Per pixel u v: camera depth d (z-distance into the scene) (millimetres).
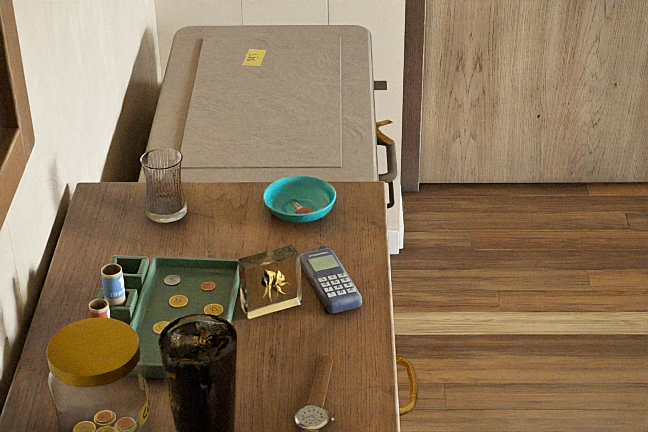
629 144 3294
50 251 1766
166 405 1461
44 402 1468
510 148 3305
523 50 3147
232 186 1855
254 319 1592
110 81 2230
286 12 2770
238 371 1509
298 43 2516
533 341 2832
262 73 2409
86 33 2023
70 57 1902
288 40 2528
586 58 3157
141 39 2580
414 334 2858
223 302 1615
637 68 3171
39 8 1709
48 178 1755
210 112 2284
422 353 2801
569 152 3310
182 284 1649
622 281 3015
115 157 2276
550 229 3201
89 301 1627
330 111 2282
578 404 2657
